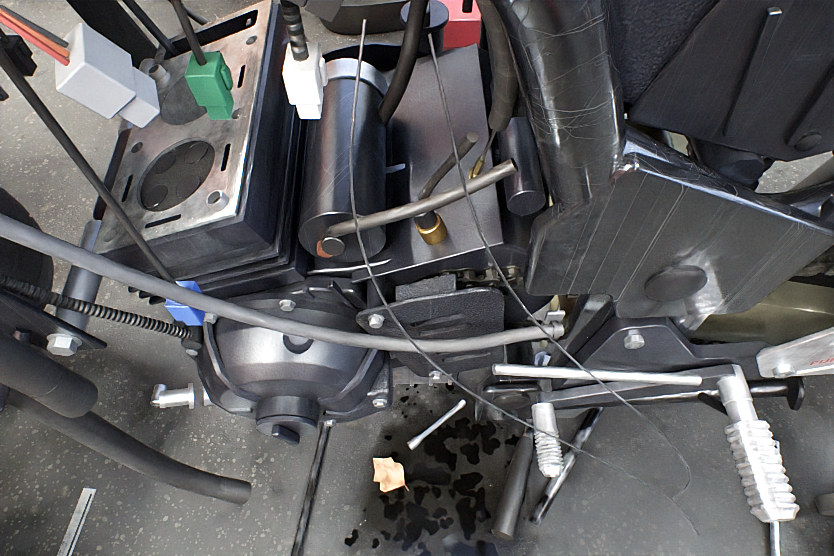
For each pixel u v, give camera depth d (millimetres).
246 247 365
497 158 426
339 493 746
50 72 1194
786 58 231
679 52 229
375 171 386
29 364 299
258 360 403
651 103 249
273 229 373
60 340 362
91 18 468
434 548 710
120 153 435
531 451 751
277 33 434
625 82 246
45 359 310
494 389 483
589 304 370
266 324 333
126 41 486
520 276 401
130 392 823
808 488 741
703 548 706
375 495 743
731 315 416
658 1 215
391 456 769
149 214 367
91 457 776
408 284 390
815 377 820
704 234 283
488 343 375
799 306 410
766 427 408
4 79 1184
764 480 386
